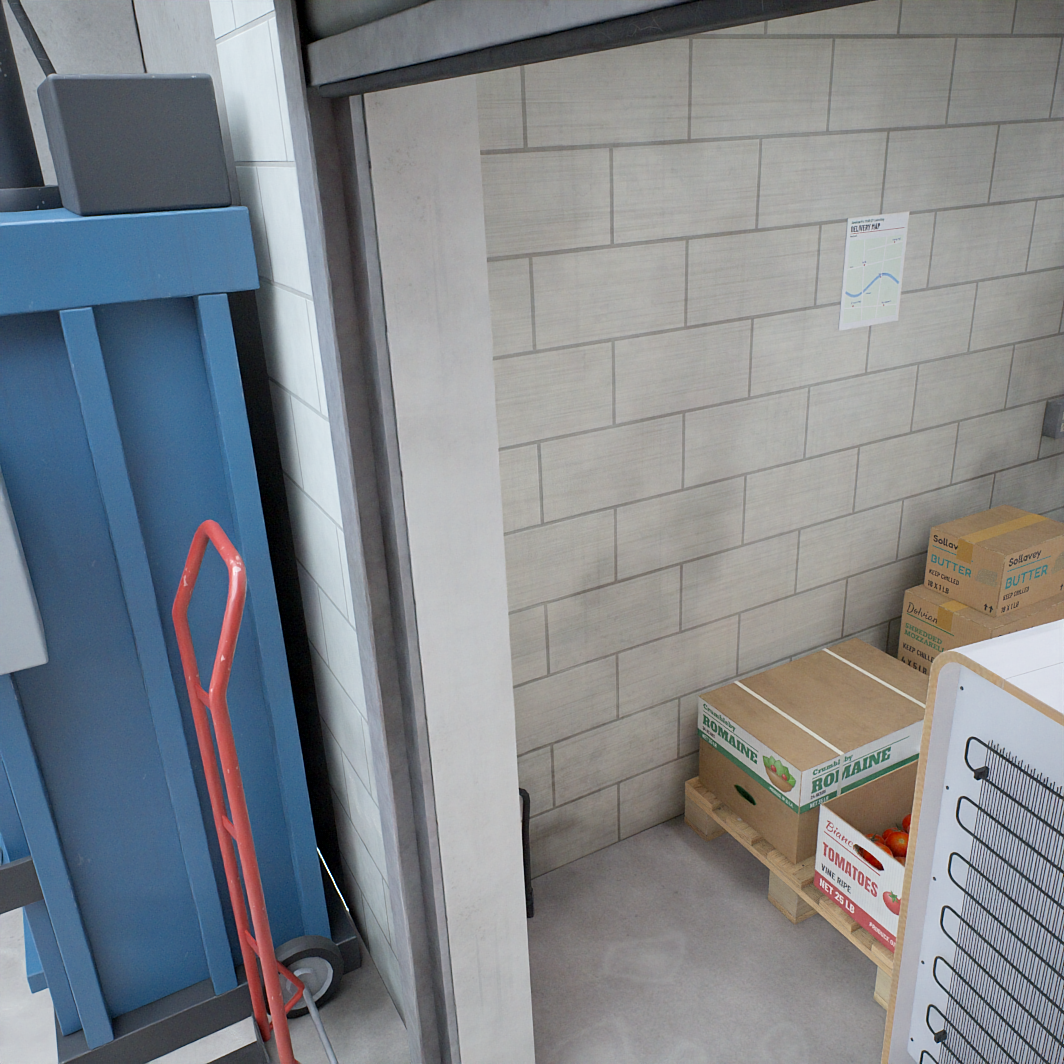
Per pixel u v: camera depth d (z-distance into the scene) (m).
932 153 2.435
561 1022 2.145
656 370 2.228
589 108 1.940
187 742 1.970
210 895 2.042
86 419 1.629
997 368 2.831
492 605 1.474
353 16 1.001
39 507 1.692
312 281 1.249
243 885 2.145
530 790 2.453
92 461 1.710
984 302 2.711
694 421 2.332
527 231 1.958
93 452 1.651
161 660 1.826
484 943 1.697
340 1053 2.098
